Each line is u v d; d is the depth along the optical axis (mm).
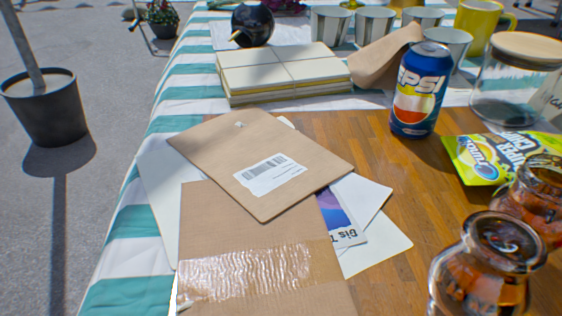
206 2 971
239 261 344
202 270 337
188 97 604
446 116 564
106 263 350
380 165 468
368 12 809
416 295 325
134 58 2542
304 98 606
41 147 1726
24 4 3496
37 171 1590
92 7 3449
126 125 1882
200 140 498
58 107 1616
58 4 3510
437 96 466
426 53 451
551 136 455
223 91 622
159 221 390
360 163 470
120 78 2299
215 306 308
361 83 606
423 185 439
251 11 704
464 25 724
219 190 419
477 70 701
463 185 440
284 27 871
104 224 1359
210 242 362
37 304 1108
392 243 369
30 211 1406
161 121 546
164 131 525
